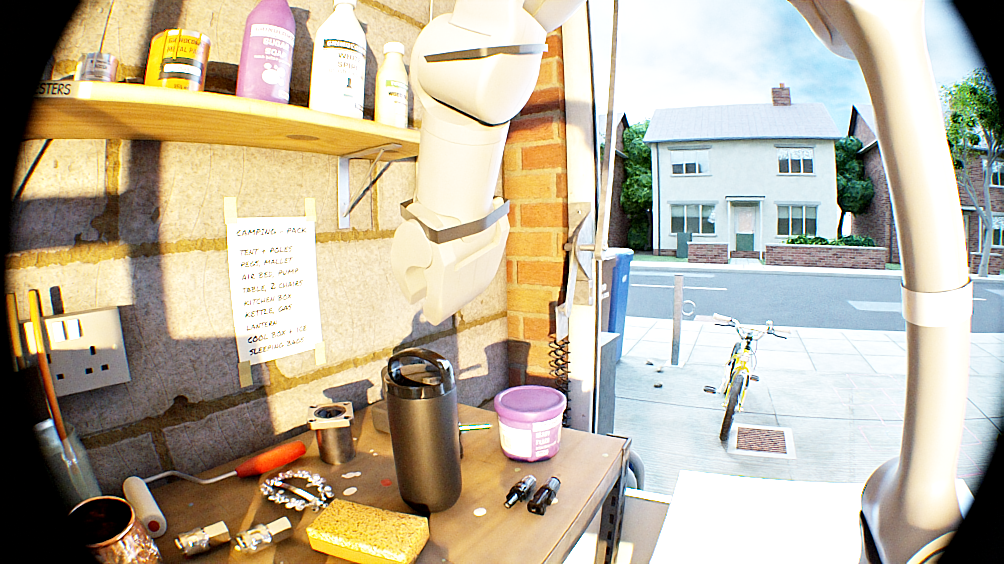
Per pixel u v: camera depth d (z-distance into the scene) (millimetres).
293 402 584
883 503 182
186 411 428
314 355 623
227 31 443
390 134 545
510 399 564
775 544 302
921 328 159
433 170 300
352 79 523
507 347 1154
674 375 3258
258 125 410
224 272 487
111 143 330
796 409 2358
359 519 356
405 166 791
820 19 178
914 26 125
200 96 312
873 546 195
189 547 268
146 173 378
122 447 338
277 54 421
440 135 279
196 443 435
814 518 322
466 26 240
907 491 159
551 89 1018
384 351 760
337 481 464
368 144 581
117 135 322
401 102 620
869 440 1765
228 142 462
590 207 1027
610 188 979
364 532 337
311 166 605
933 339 151
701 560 305
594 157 1033
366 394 720
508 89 255
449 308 384
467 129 273
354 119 489
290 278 581
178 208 423
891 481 184
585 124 1014
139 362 375
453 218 337
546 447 531
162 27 356
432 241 324
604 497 493
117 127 298
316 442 560
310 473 457
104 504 212
